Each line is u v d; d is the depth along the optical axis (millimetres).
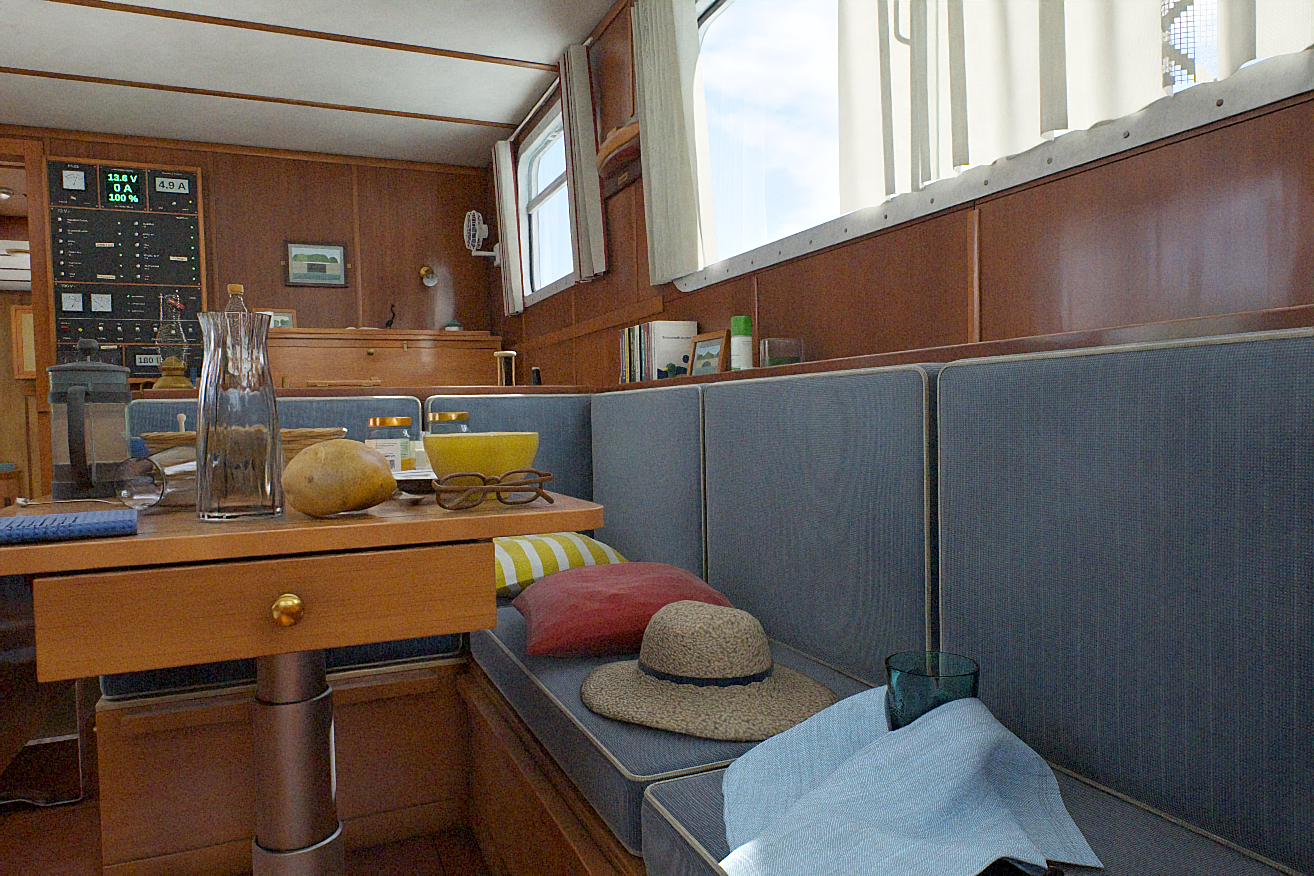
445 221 4113
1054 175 1132
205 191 3712
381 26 2654
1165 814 780
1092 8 1058
